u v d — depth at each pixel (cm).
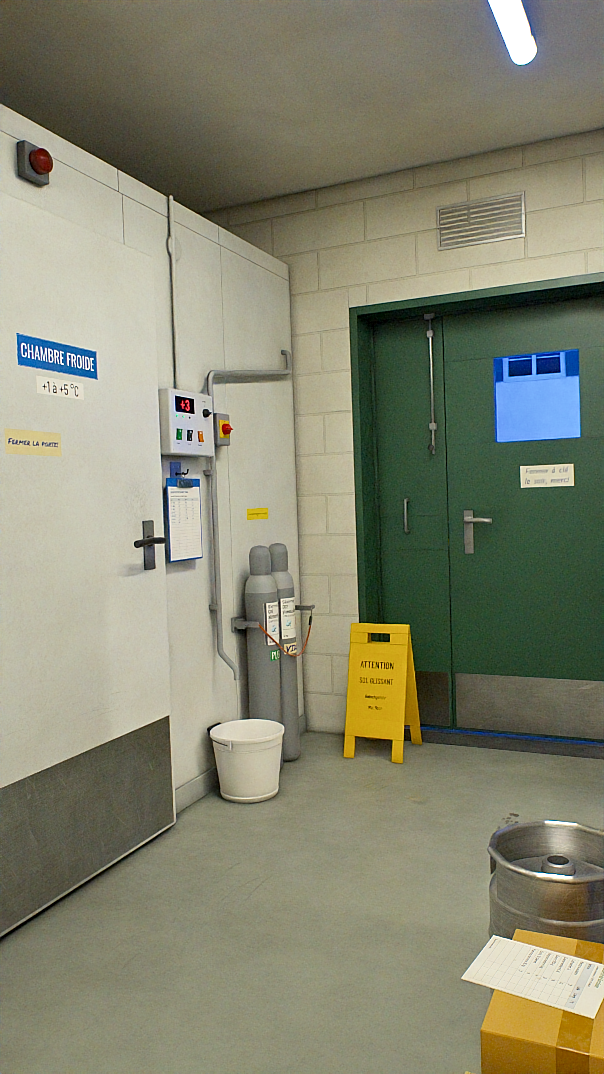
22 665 224.1
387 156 357.9
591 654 368.3
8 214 221.4
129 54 269.6
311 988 191.2
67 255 242.7
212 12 248.0
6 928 216.9
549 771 336.5
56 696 236.1
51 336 236.2
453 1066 162.8
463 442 388.5
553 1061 112.3
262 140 337.9
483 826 282.6
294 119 320.2
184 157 351.8
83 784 245.8
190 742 315.1
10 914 218.3
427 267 371.2
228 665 325.1
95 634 252.1
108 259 260.2
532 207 350.0
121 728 263.0
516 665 383.1
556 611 374.0
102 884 248.2
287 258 401.1
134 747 268.9
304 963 201.8
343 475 394.2
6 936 219.0
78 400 246.5
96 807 251.1
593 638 367.6
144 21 251.3
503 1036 115.1
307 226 395.6
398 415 401.7
